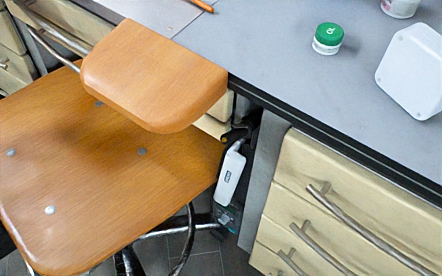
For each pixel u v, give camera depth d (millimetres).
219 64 415
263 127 509
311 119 382
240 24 455
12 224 615
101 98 402
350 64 423
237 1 481
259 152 554
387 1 468
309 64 420
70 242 601
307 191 463
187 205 1000
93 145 711
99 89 396
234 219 756
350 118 379
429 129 374
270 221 634
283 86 400
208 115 536
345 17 470
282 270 742
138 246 1137
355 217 483
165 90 389
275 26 456
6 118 735
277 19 463
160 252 1129
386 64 382
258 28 452
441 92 341
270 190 565
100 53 417
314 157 452
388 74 385
